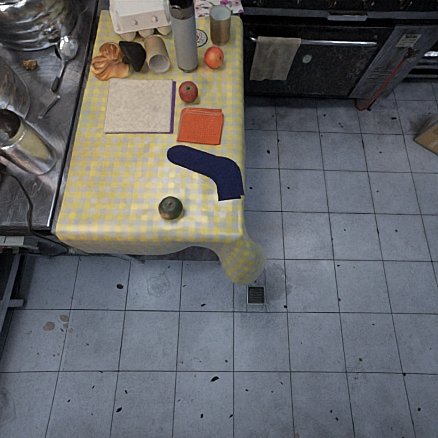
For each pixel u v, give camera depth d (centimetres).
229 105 94.3
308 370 151.7
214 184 85.3
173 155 87.6
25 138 72.2
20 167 79.9
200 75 98.5
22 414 141.4
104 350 151.4
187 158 87.3
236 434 141.4
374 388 150.2
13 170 84.8
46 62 98.2
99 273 164.2
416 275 170.3
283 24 139.1
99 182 84.3
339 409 146.5
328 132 201.2
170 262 167.7
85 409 142.7
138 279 163.9
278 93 185.2
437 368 154.5
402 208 184.1
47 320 155.2
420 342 158.3
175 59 100.5
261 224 177.2
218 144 89.0
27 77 95.8
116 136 89.5
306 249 173.1
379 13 136.7
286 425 143.4
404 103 211.6
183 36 84.4
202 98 95.3
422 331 160.2
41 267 164.1
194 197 83.8
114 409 143.0
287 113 204.9
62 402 143.3
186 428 141.5
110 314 157.3
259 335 156.5
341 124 203.6
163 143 89.3
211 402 145.4
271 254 171.3
